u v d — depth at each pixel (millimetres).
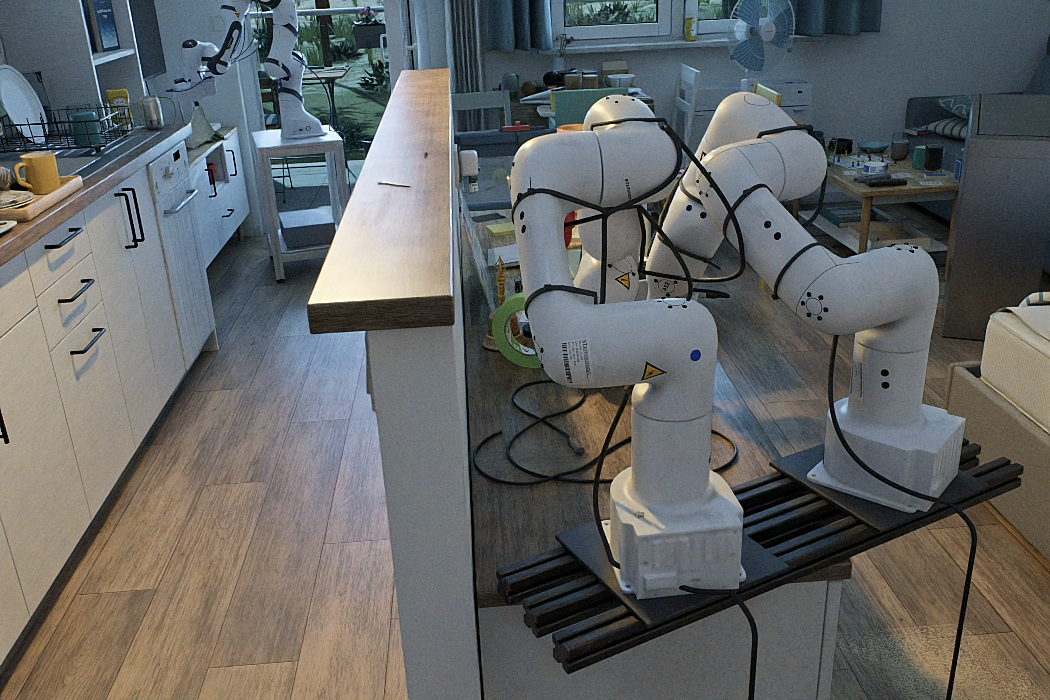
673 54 5232
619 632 917
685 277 1180
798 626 1083
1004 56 5368
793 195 1135
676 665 1092
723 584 951
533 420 1398
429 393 910
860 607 2214
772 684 1113
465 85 5079
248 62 5135
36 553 2184
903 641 2100
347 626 2225
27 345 2207
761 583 1001
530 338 1694
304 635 2202
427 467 940
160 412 3295
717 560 939
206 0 4957
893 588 2273
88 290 2580
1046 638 2091
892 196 4093
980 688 1961
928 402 3167
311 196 6299
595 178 963
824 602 1073
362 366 3640
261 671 2096
